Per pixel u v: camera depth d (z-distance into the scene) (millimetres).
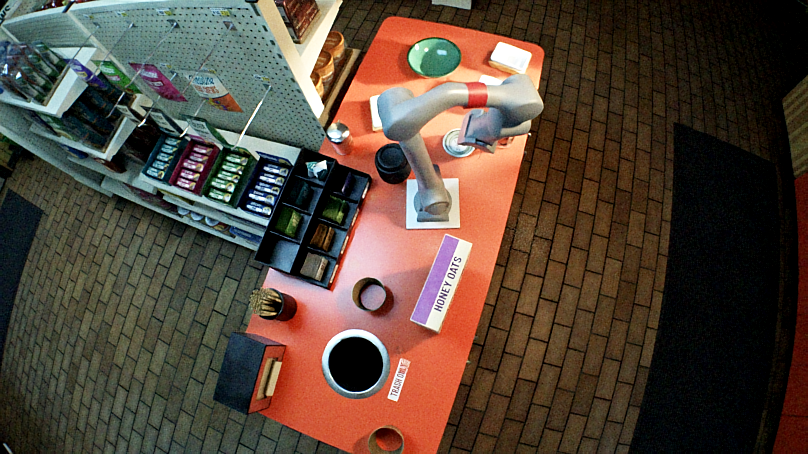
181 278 1962
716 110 2070
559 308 1780
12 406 1723
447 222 1033
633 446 1524
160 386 1770
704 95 2111
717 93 2112
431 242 1033
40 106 1001
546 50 2275
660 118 2071
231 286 1929
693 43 2260
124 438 1672
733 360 1588
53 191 2268
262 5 727
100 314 1924
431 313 714
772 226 1791
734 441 1441
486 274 995
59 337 1888
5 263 2104
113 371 1805
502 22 2374
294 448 1647
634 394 1610
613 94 2142
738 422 1473
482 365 1725
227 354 844
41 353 1856
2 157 2261
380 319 977
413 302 986
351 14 2492
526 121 696
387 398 912
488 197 1061
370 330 970
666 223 1866
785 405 1351
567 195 1958
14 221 2222
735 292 1701
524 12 2397
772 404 1469
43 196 2267
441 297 722
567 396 1643
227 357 842
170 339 1854
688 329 1674
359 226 1061
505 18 2385
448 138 1113
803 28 2335
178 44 960
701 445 1469
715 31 2299
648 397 1592
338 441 883
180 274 1970
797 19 2375
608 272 1813
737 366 1574
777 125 2009
